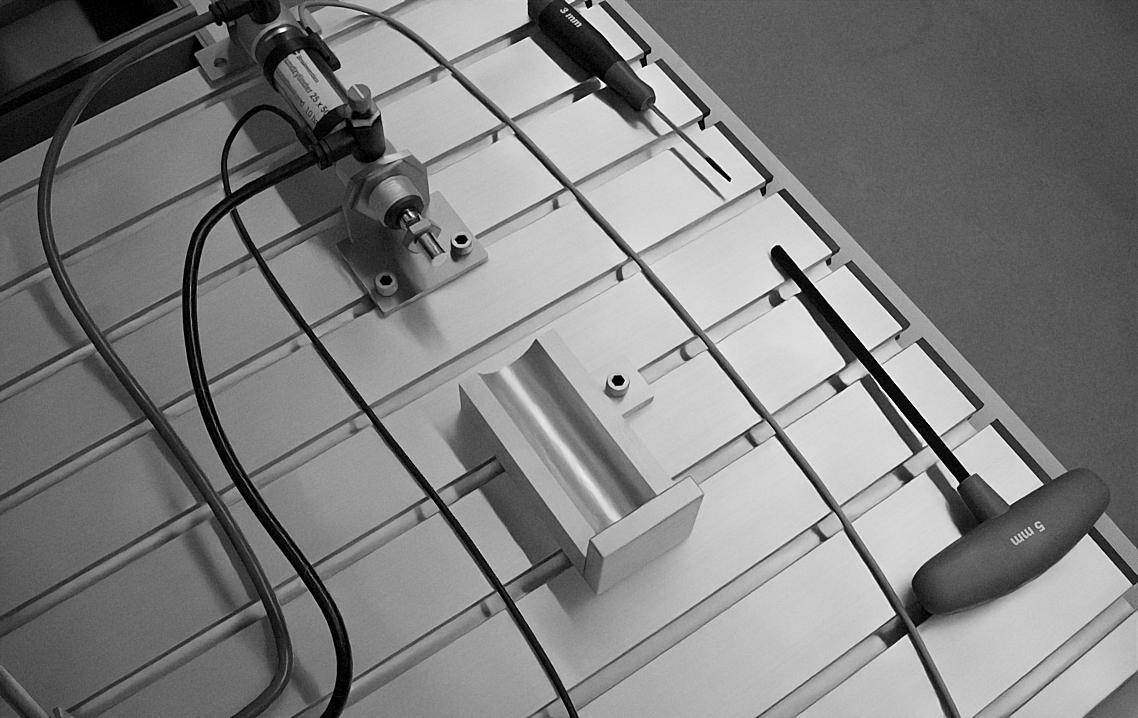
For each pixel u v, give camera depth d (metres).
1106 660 0.481
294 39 0.576
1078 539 0.488
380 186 0.541
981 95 1.779
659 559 0.500
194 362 0.478
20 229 0.574
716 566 0.499
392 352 0.545
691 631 0.498
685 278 0.567
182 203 0.595
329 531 0.503
